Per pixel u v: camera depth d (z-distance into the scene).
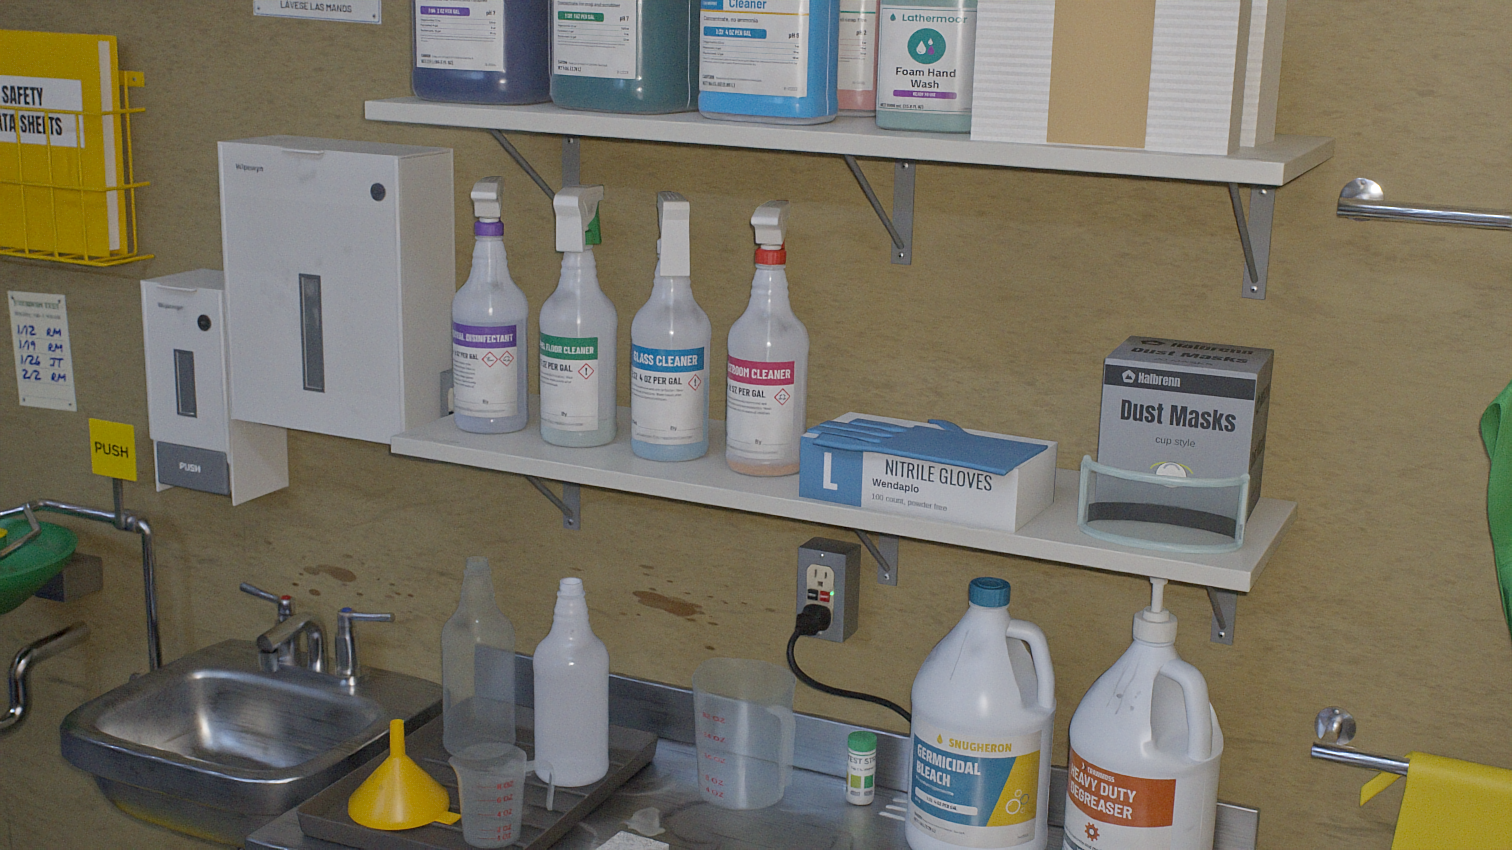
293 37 2.331
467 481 2.364
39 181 2.483
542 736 2.083
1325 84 1.806
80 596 2.649
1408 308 1.818
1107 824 1.822
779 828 2.023
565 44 1.875
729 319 2.148
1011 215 1.973
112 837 2.800
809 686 2.209
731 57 1.793
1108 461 1.840
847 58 1.881
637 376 1.982
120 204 2.478
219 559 2.580
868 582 2.144
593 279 2.021
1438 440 1.833
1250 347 1.884
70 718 2.310
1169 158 1.599
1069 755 1.875
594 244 2.205
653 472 1.953
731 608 2.233
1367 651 1.909
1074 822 1.860
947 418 2.056
